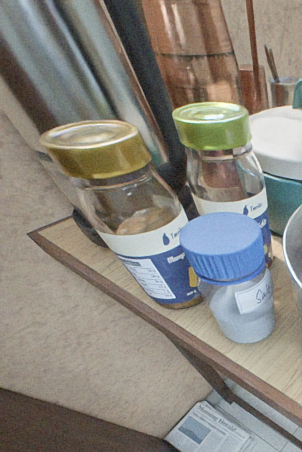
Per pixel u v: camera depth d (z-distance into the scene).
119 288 0.247
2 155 0.260
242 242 0.135
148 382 0.614
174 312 0.230
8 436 0.272
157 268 0.185
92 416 0.529
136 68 0.173
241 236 0.138
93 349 0.453
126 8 0.152
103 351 0.471
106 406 0.546
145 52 0.168
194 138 0.156
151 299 0.239
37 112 0.186
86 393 0.489
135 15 0.156
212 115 0.158
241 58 0.401
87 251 0.279
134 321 0.492
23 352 0.367
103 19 0.183
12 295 0.324
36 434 0.314
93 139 0.132
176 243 0.180
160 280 0.194
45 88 0.177
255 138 0.232
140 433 0.662
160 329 0.244
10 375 0.369
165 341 0.589
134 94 0.213
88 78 0.183
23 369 0.379
